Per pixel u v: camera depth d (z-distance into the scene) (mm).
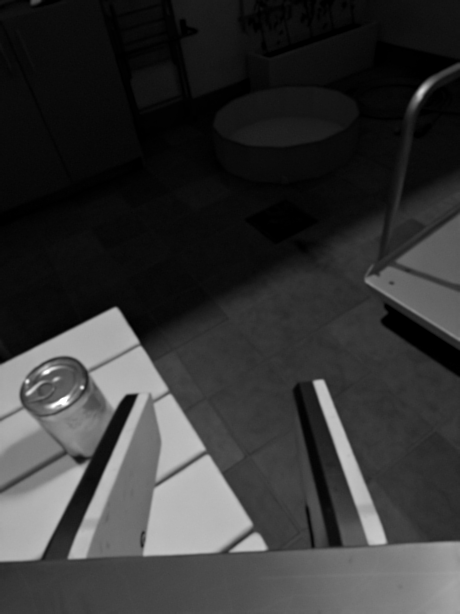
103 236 2071
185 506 442
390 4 2990
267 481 1154
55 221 2226
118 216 2182
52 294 1816
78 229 2144
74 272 1904
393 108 2597
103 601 50
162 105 2789
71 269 1922
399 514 1054
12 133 2008
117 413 109
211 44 2724
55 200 2359
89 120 2163
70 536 72
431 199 1939
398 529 1032
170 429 506
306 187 2142
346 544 66
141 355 591
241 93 3041
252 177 2224
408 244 1485
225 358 1461
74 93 2051
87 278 1862
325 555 53
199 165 2448
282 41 2922
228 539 415
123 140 2321
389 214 1308
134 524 95
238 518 427
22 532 444
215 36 2707
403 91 2803
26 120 2008
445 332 1223
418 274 1393
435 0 2711
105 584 52
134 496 96
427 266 1413
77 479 477
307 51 2797
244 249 1860
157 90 2713
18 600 51
